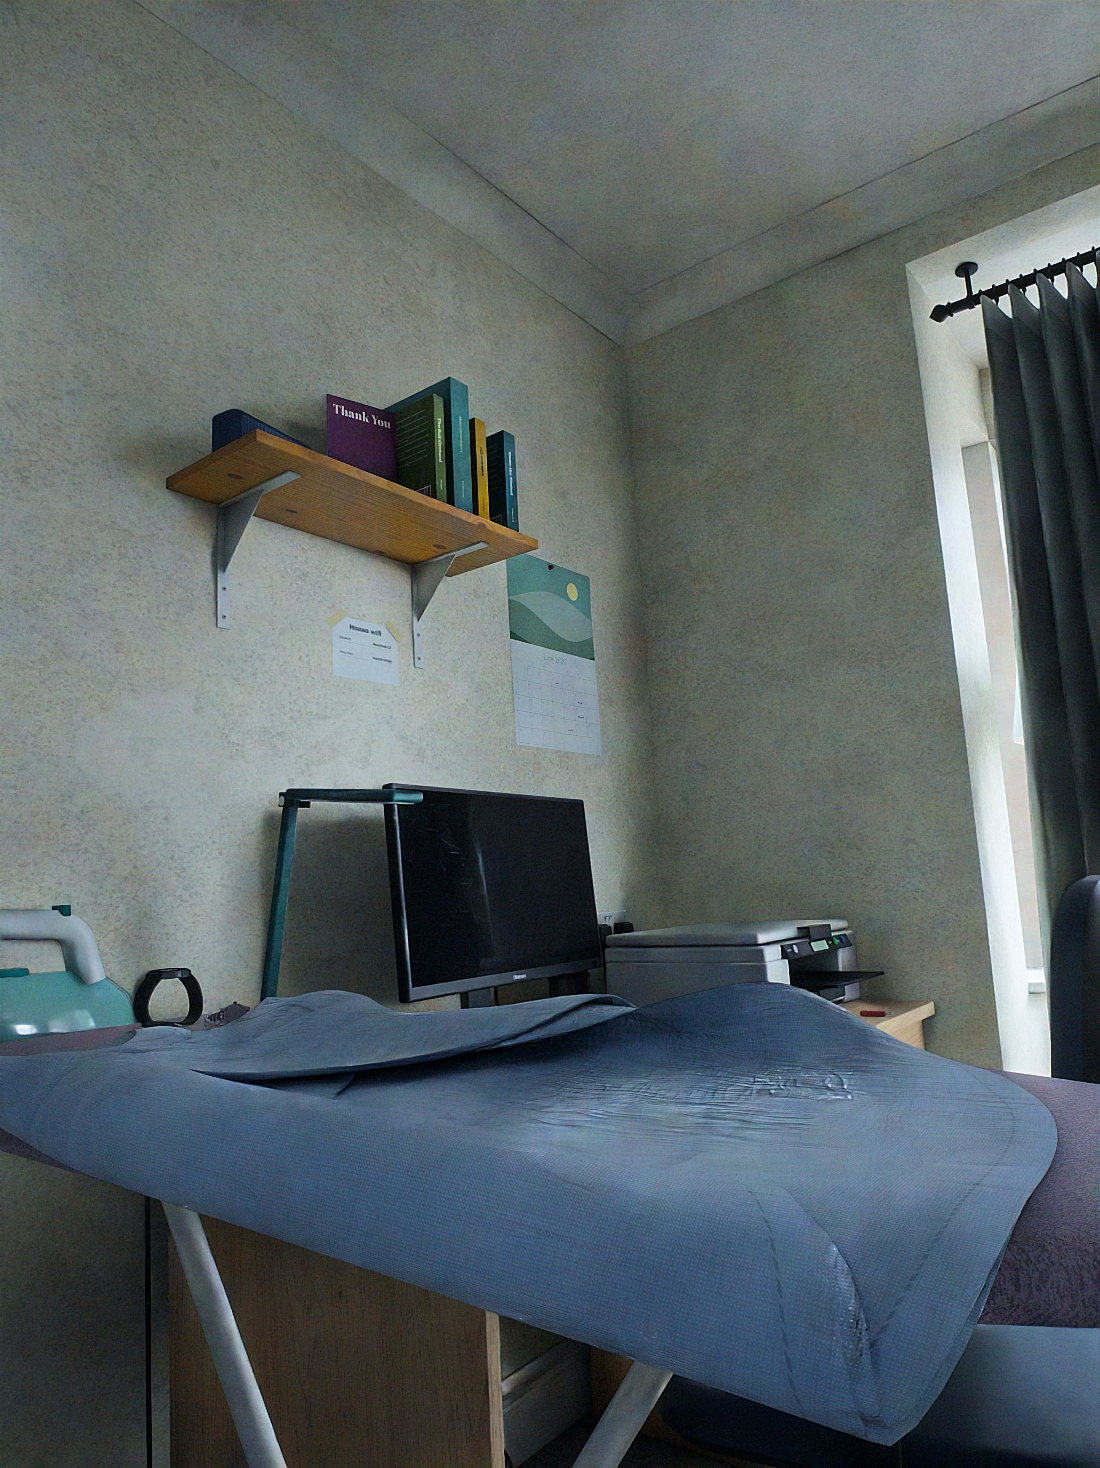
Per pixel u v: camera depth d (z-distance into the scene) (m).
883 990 1.988
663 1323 0.266
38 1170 1.144
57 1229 1.151
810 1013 0.608
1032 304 2.069
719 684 2.288
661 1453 1.685
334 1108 0.379
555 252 2.249
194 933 1.351
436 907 1.465
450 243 2.025
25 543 1.237
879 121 1.908
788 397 2.245
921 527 2.027
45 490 1.267
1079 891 0.938
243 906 1.419
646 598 2.437
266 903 1.451
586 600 2.244
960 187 2.027
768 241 2.249
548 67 1.744
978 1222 0.300
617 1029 0.642
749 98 1.837
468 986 1.490
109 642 1.310
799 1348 0.248
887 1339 0.259
